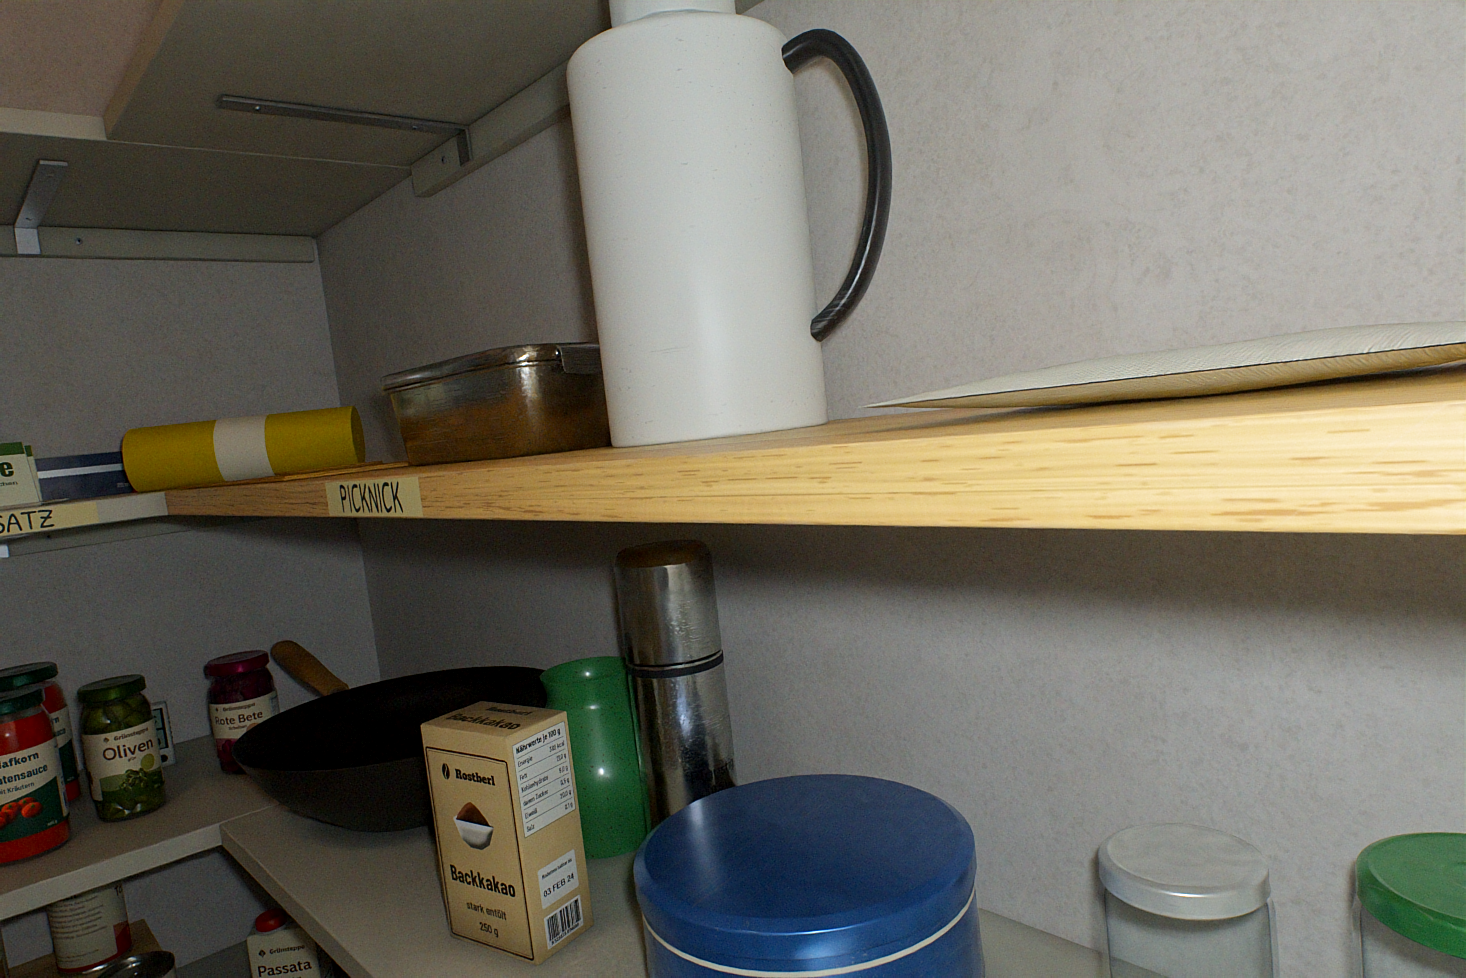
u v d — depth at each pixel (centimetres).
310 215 119.5
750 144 47.9
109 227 114.5
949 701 61.2
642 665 68.4
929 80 55.9
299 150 94.3
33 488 87.5
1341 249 41.7
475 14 68.9
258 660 106.0
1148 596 50.4
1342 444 16.4
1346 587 43.4
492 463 49.2
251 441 98.1
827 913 45.4
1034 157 51.7
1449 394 16.8
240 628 125.8
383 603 132.8
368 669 136.8
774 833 54.5
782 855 51.7
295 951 103.8
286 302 129.9
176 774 107.8
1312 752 45.4
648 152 47.4
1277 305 43.9
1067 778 55.6
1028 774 57.5
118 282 117.1
